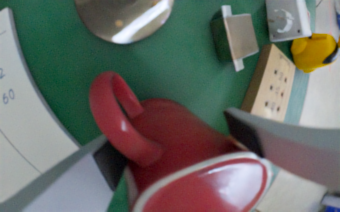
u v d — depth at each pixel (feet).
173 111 0.239
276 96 0.563
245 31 0.524
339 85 10.351
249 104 0.476
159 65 0.356
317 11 10.152
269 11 0.808
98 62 0.232
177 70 0.389
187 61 0.423
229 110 0.197
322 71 7.517
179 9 0.467
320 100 6.282
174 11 0.451
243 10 0.697
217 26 0.503
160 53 0.372
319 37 0.776
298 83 0.847
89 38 0.233
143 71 0.316
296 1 0.697
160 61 0.363
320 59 0.737
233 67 0.541
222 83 0.479
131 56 0.308
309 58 0.776
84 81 0.178
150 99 0.288
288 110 0.683
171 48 0.402
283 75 0.650
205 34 0.507
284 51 0.839
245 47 0.497
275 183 2.166
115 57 0.274
